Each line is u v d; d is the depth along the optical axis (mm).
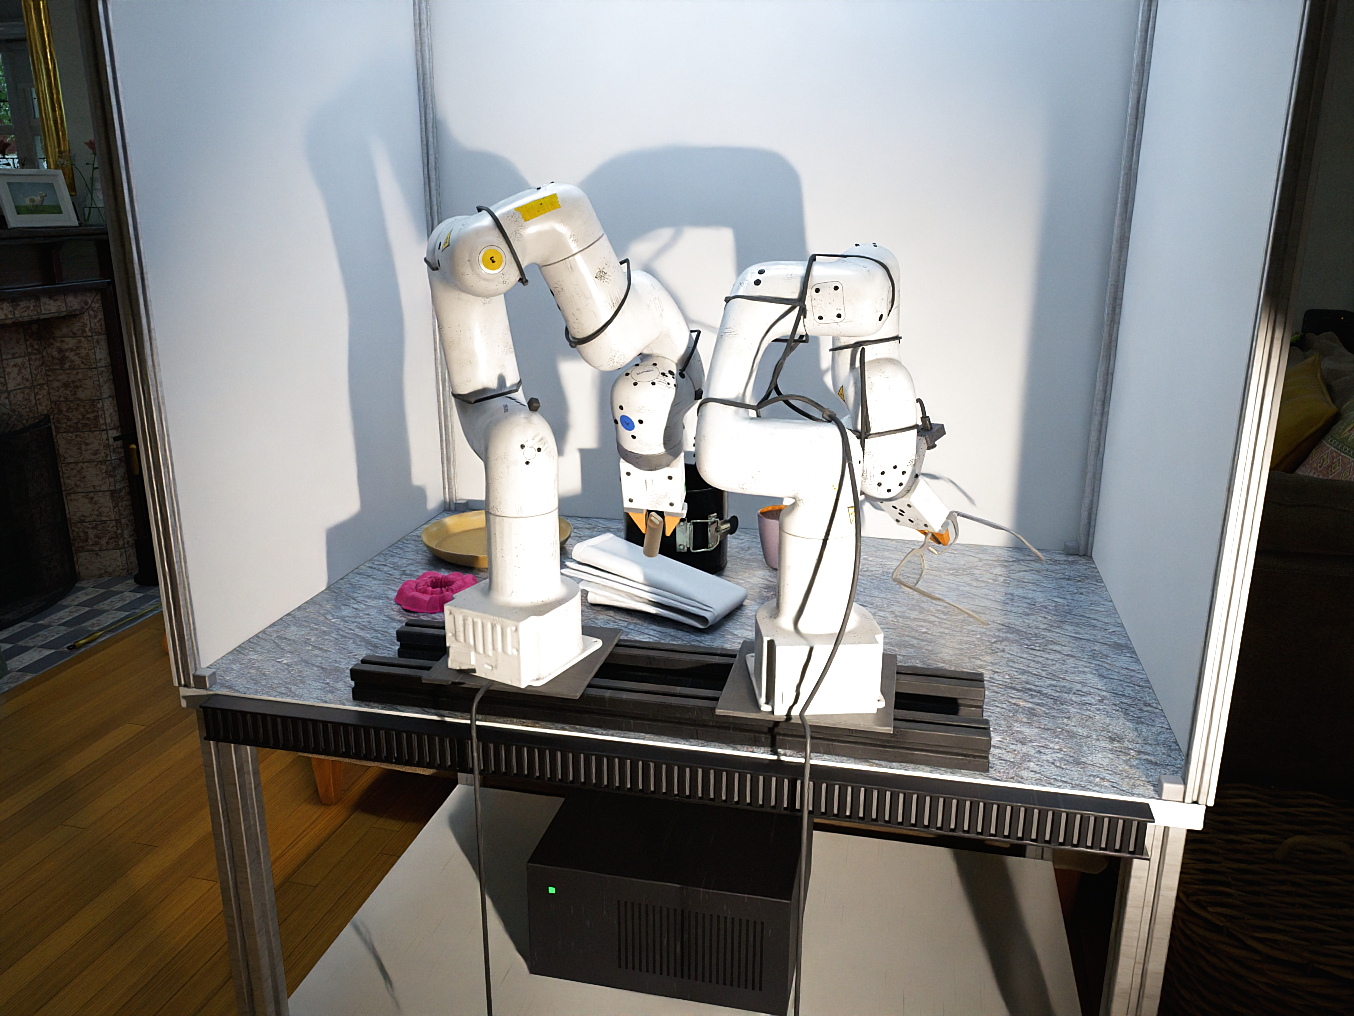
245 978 1346
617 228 1710
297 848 2209
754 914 1410
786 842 1519
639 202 1691
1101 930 1967
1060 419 1638
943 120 1558
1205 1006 1490
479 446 1137
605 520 1846
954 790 1018
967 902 1681
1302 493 1746
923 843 1965
